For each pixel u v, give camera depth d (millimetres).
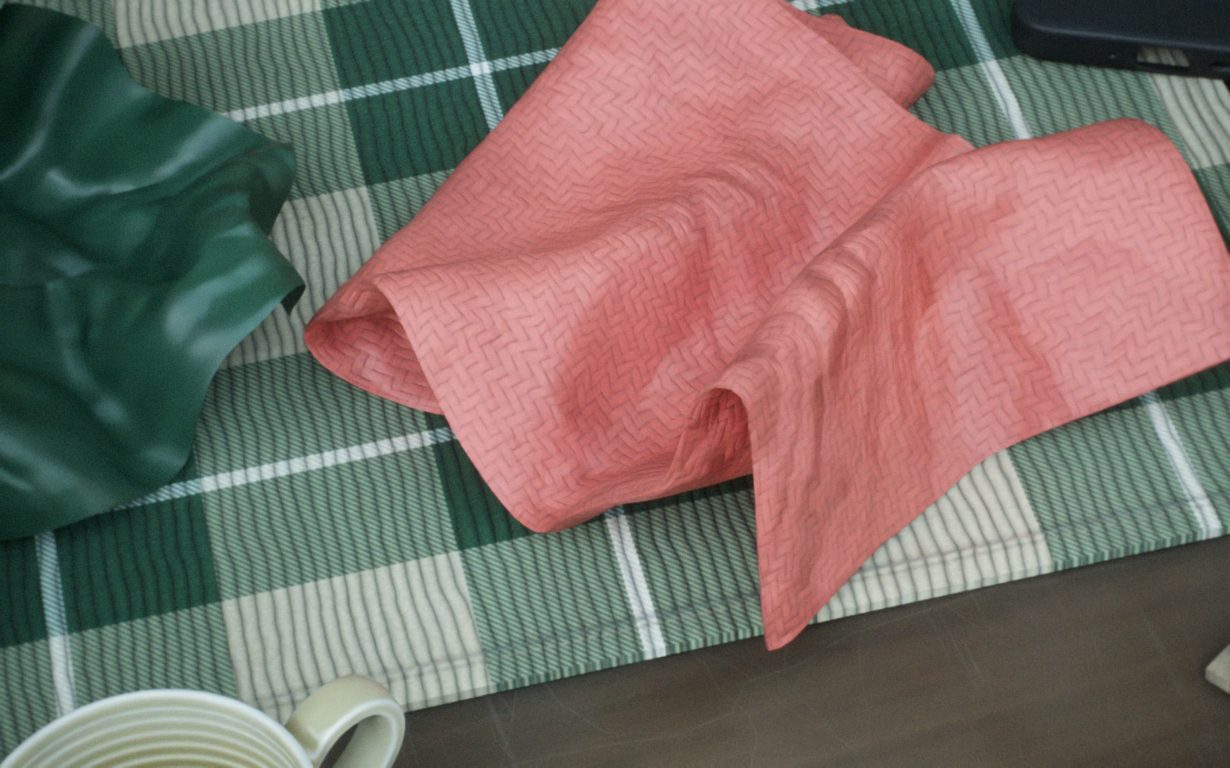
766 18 762
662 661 669
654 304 711
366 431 716
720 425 638
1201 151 760
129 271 744
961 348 693
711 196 726
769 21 762
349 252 756
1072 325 690
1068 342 691
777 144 746
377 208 766
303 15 819
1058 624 668
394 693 663
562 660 666
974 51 791
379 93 795
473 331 690
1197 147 761
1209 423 700
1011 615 671
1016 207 690
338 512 699
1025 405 695
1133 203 686
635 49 756
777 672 664
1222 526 679
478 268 697
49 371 713
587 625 672
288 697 664
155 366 705
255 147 755
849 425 658
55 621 683
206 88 801
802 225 740
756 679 664
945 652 665
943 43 794
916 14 802
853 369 656
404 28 812
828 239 741
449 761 654
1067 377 692
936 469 688
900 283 673
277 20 818
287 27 816
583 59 755
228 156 758
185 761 623
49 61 764
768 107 753
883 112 755
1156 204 686
